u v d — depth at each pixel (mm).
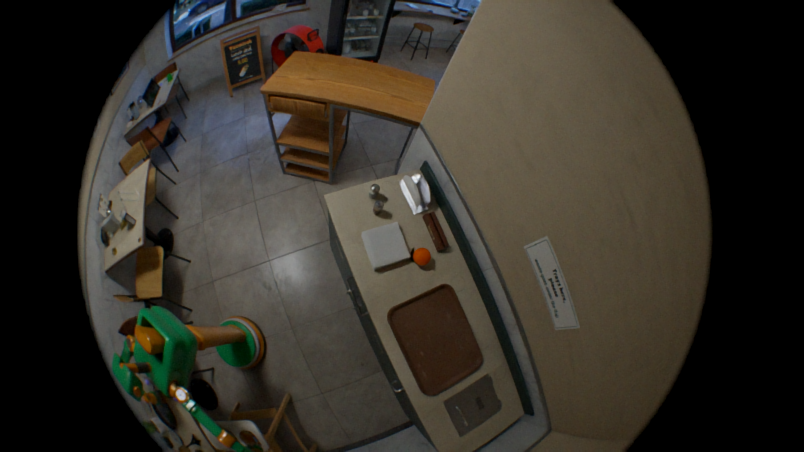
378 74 1358
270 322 1632
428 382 896
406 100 1318
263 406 1372
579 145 469
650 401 197
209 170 1869
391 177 1178
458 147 939
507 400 934
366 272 1005
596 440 406
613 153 380
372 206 1106
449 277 1079
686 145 131
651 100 198
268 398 1412
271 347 1569
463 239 1079
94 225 546
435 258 1094
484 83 677
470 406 891
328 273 1865
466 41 643
